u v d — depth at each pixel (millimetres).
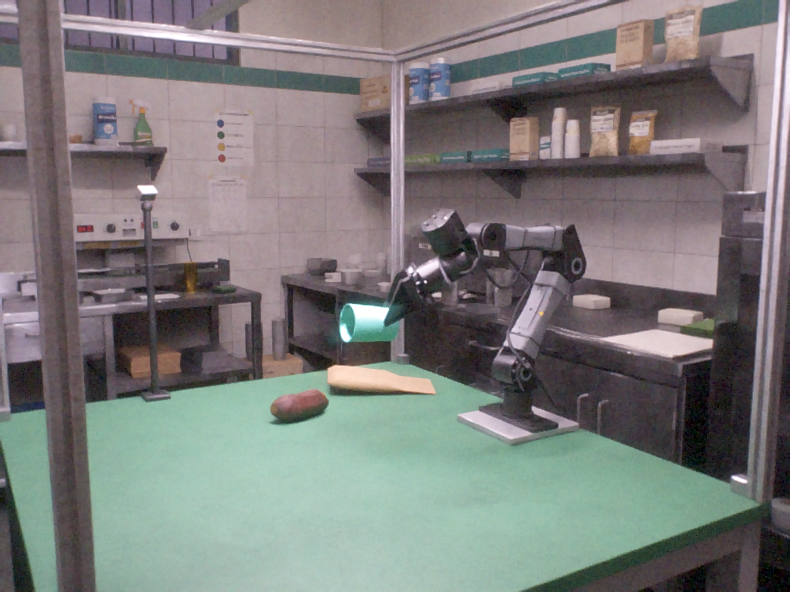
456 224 1435
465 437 1555
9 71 3400
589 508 1209
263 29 4050
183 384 3563
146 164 3780
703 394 2163
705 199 2763
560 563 1031
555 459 1428
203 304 3374
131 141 3732
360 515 1184
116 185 3717
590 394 2380
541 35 3384
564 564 1029
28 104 605
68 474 662
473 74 3797
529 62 3461
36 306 3122
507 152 3425
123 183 3735
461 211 3965
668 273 2922
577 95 3236
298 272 4335
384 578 992
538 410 1693
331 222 4417
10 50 3392
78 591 678
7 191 3452
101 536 1112
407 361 2201
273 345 3973
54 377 640
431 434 1574
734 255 2021
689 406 2131
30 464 1403
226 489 1286
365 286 3711
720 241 2052
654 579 1119
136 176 3766
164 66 3779
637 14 2947
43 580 987
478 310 2911
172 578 992
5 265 3484
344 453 1461
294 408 1638
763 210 1948
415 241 3844
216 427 1621
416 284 1437
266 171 4151
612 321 2762
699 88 2748
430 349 3135
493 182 3735
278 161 4184
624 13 2998
